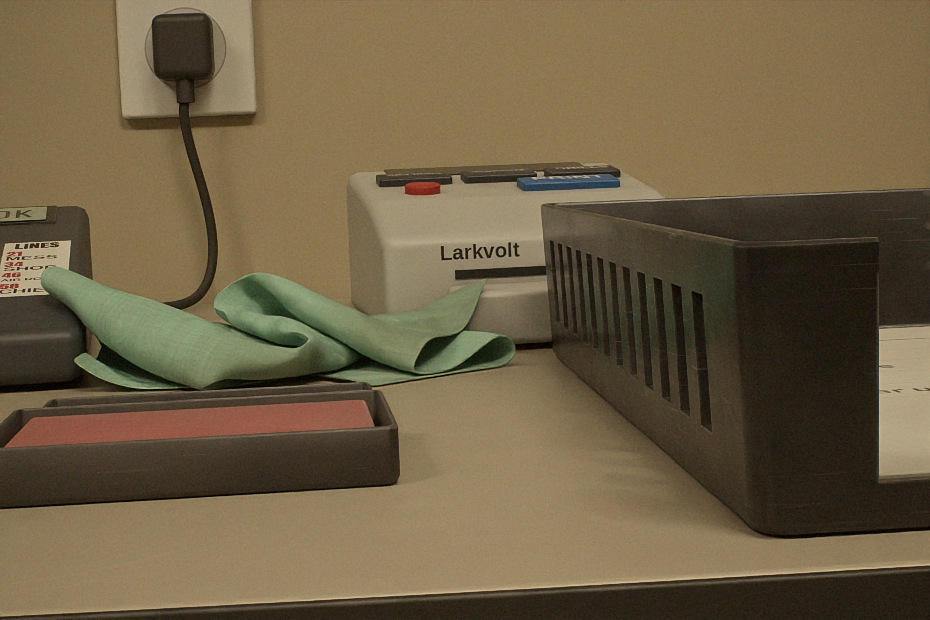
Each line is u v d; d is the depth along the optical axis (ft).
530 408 1.811
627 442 1.575
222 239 3.389
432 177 2.767
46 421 1.546
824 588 1.069
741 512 1.192
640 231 1.493
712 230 2.256
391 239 2.452
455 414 1.789
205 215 3.314
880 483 1.154
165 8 3.309
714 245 1.200
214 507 1.347
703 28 3.414
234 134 3.371
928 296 2.286
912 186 3.474
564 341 2.099
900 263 2.280
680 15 3.408
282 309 2.266
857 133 3.456
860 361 1.140
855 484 1.153
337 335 2.149
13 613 1.048
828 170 3.459
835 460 1.149
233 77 3.331
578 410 1.783
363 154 3.392
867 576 1.070
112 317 2.108
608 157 3.426
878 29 3.438
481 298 2.330
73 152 3.353
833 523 1.156
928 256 2.283
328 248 3.405
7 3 3.316
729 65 3.425
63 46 3.331
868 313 1.136
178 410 1.585
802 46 3.431
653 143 3.429
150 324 2.080
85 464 1.371
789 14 3.423
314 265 3.406
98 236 3.372
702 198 2.255
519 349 2.369
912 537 1.150
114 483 1.376
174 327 2.068
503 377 2.075
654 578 1.074
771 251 1.125
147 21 3.309
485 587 1.068
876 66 3.445
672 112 3.426
